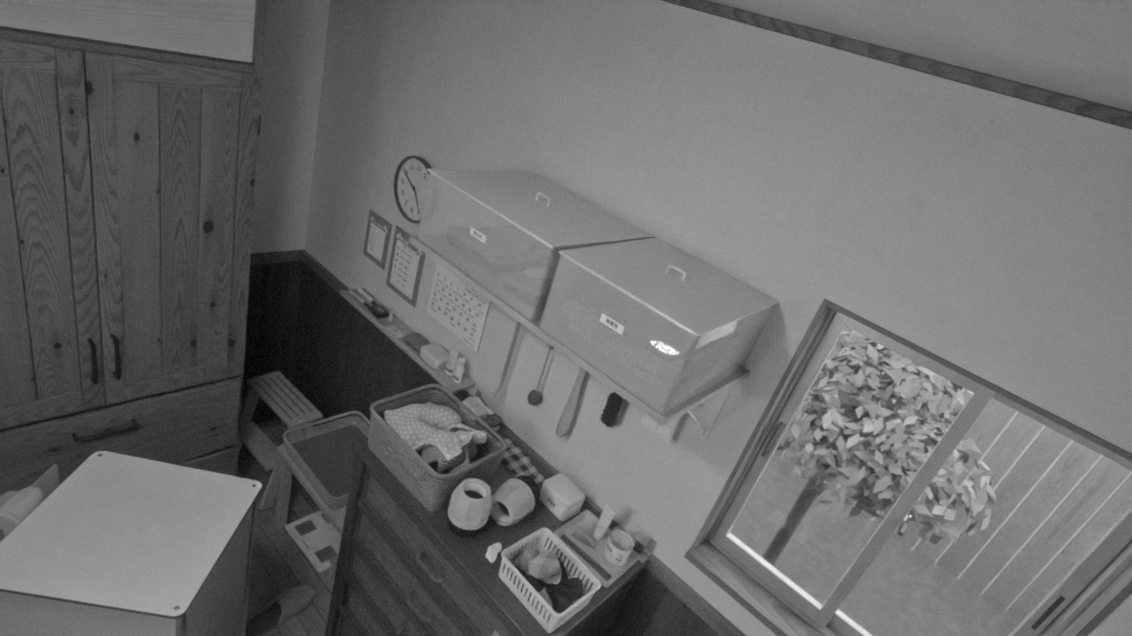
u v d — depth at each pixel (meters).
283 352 3.018
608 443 1.805
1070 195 1.036
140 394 2.001
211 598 1.568
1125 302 1.013
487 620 1.581
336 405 2.855
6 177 1.483
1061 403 1.090
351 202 2.498
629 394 1.214
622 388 1.225
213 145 1.791
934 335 1.203
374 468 1.762
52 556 1.380
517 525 1.721
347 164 2.471
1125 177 0.988
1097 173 1.009
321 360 2.879
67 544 1.414
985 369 1.157
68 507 1.495
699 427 1.591
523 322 1.377
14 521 1.428
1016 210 1.087
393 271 2.371
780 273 1.384
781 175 1.346
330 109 2.486
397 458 1.763
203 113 1.729
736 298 1.325
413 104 2.135
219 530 1.557
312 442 2.522
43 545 1.396
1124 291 1.011
